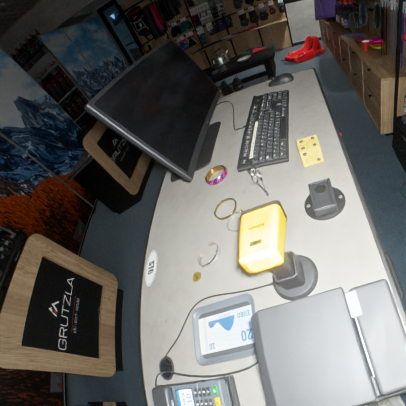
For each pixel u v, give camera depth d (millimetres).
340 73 2671
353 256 436
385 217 1642
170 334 361
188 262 428
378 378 247
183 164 412
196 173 544
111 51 1328
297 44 3515
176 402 271
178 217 480
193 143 457
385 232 1593
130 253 1527
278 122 590
